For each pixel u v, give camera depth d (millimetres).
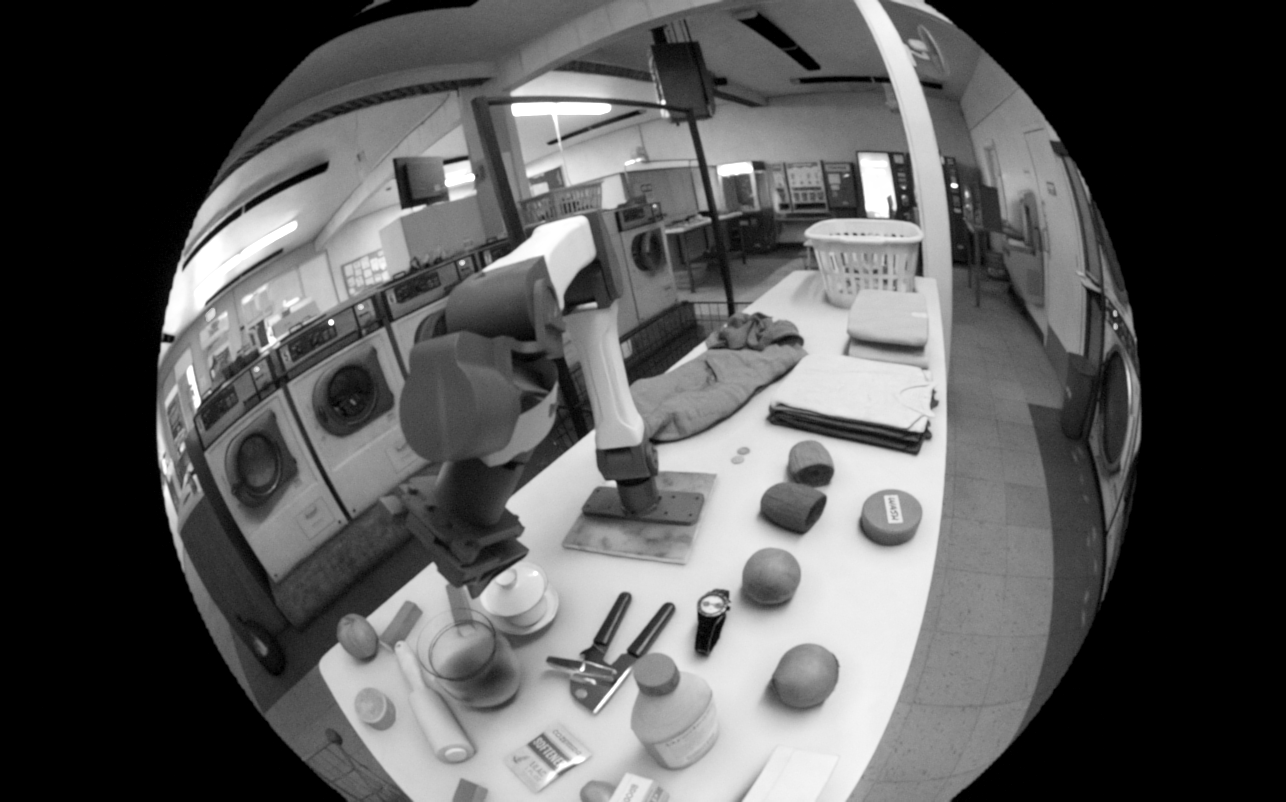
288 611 1406
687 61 2753
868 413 763
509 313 283
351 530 1860
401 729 375
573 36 2165
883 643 409
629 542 657
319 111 1546
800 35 2834
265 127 1084
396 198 7975
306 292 7266
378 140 3329
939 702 838
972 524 1434
